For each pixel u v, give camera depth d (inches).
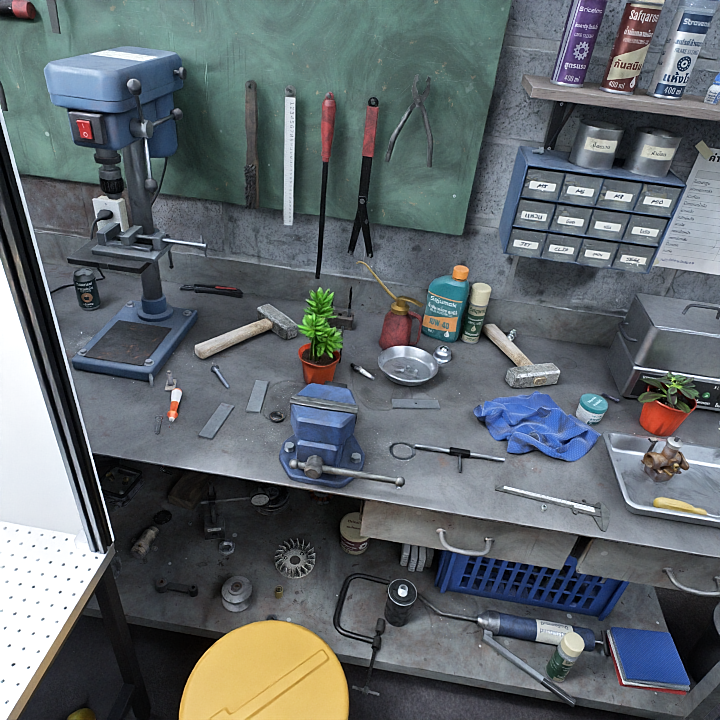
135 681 52.60
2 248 27.30
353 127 51.53
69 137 55.60
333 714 45.76
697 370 51.44
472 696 62.85
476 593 64.86
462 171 52.50
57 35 50.35
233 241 61.23
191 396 48.83
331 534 70.40
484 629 60.64
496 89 49.41
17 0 48.14
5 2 48.10
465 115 49.71
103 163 43.25
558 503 42.59
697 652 66.42
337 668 48.79
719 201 52.18
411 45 47.16
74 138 41.09
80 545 41.36
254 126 50.84
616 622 64.26
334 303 63.82
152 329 54.29
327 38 47.68
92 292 57.34
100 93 38.86
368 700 61.46
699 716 55.68
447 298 57.13
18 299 28.96
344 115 51.04
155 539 66.38
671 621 72.86
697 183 51.56
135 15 48.60
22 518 42.38
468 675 57.76
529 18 46.14
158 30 49.04
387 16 46.19
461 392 53.05
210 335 56.84
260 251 61.49
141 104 42.61
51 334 30.97
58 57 51.42
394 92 49.40
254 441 45.06
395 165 53.00
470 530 44.27
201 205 59.33
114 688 60.00
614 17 45.34
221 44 49.02
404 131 51.15
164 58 45.47
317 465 38.67
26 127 55.59
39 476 39.14
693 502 44.04
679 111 42.30
